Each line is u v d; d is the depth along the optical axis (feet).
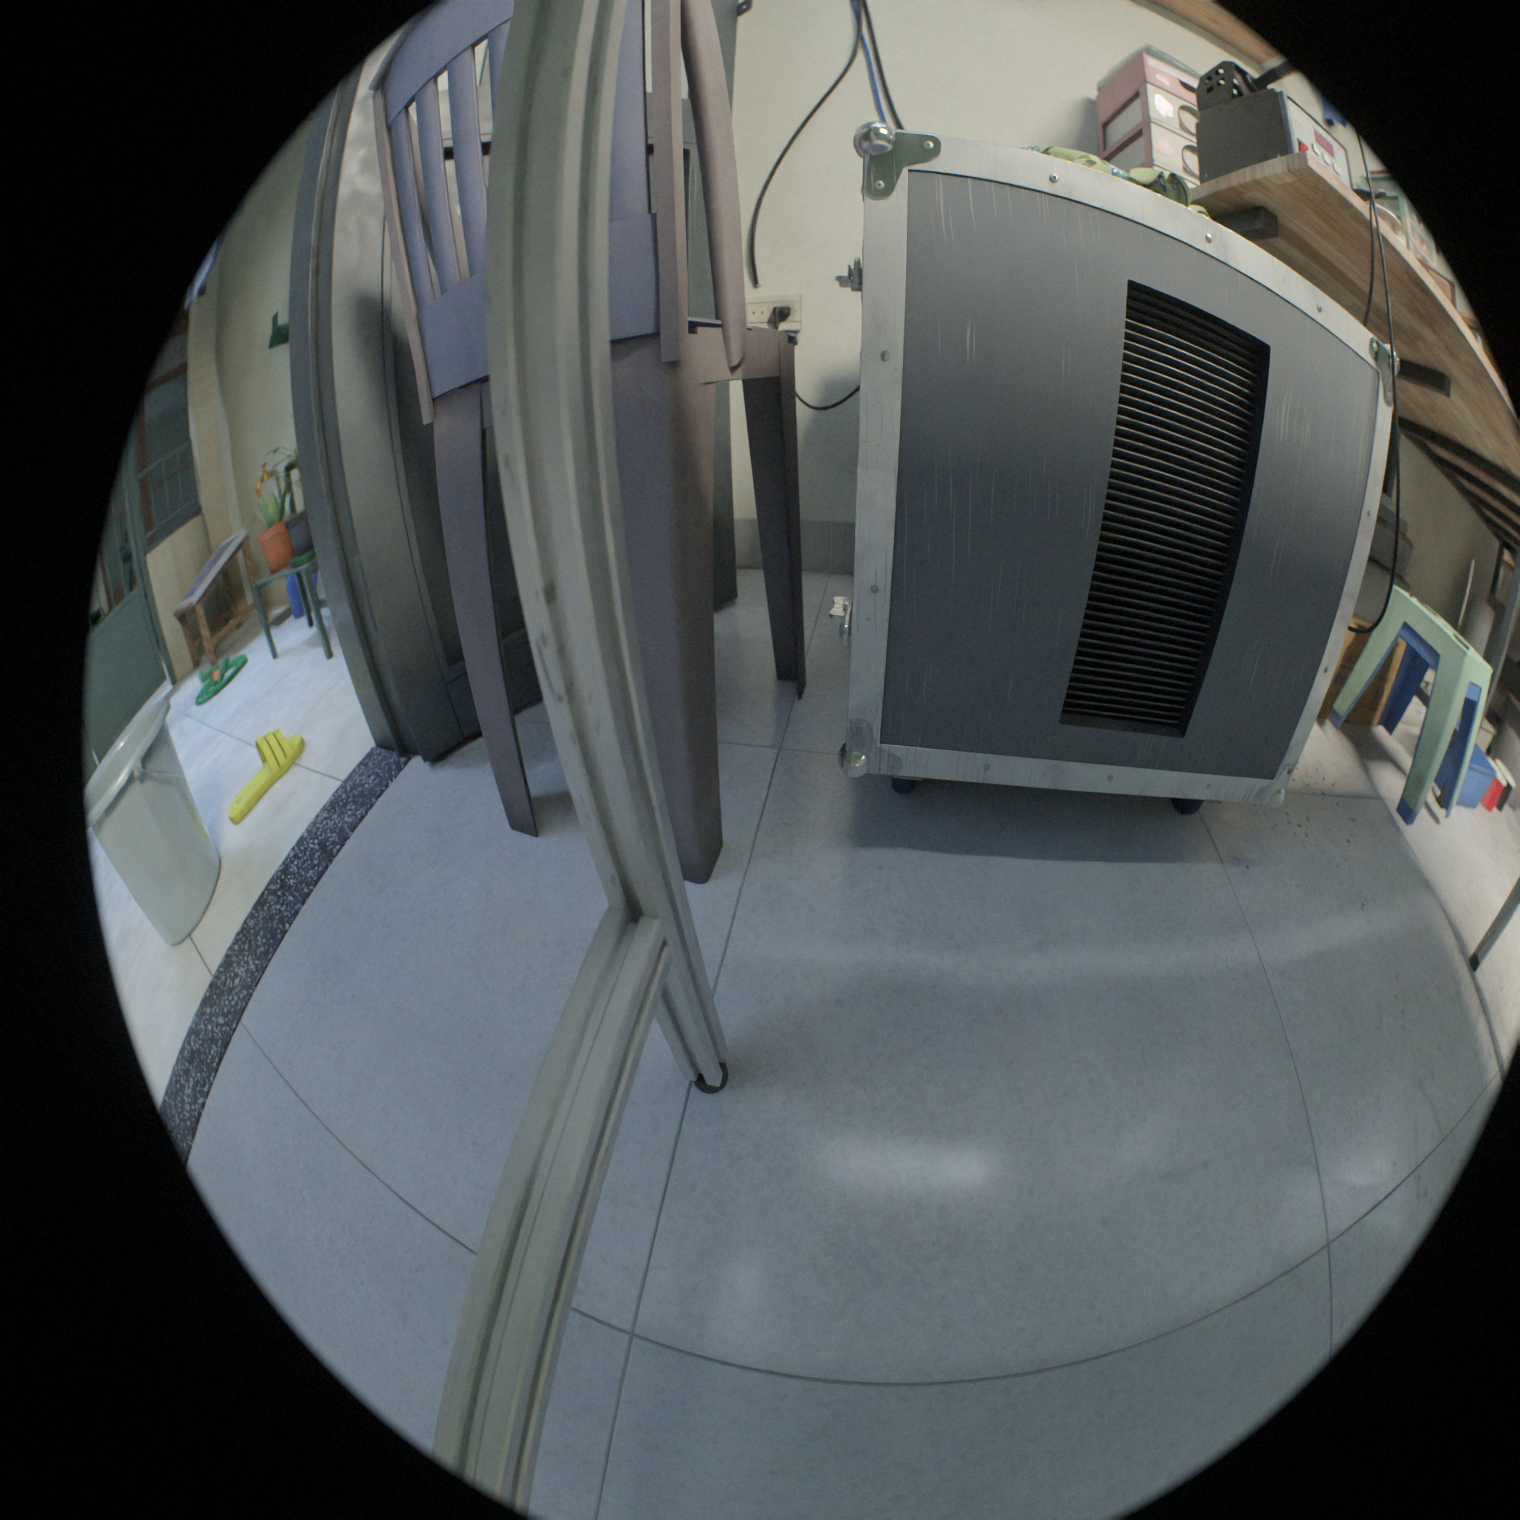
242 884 1.275
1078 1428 0.405
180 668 3.075
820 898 1.662
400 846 1.671
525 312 0.356
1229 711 1.313
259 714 2.390
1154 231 0.711
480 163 0.599
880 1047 1.275
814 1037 1.297
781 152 2.245
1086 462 1.056
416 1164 0.809
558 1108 0.519
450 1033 1.147
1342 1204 0.542
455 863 1.650
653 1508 0.266
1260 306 0.712
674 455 1.108
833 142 2.197
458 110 0.458
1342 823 1.790
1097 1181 0.921
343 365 1.073
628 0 0.358
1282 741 1.326
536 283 0.324
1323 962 1.241
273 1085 0.736
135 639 1.939
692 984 0.902
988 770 1.535
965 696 1.428
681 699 1.386
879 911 1.625
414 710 1.904
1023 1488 0.301
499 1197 0.393
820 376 3.120
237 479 3.505
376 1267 0.514
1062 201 0.735
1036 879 1.710
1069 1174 0.952
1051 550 1.184
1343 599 1.025
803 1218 0.923
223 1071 0.623
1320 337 0.675
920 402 1.054
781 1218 0.921
